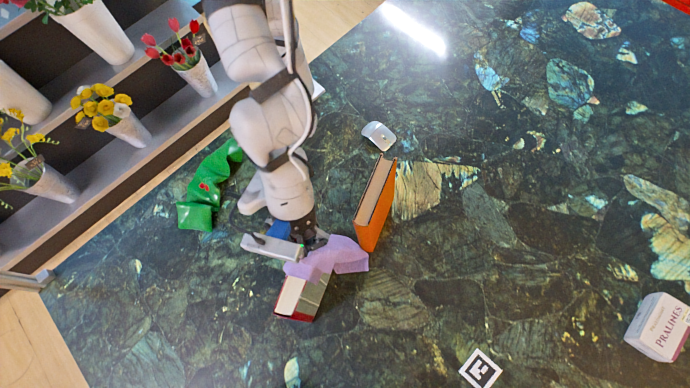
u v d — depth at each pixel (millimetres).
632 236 902
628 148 982
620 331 832
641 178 950
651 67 1061
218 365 892
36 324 1769
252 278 959
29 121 1611
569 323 848
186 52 1621
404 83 1127
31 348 1731
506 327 858
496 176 992
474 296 890
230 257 986
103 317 962
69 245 1900
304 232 648
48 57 1649
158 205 1063
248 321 922
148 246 1020
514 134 1030
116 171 1842
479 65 1123
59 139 1714
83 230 1903
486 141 1031
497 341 850
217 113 1988
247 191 593
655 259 878
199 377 887
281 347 892
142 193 1966
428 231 957
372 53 1179
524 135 1026
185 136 1943
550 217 938
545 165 989
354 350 874
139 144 1837
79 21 1458
